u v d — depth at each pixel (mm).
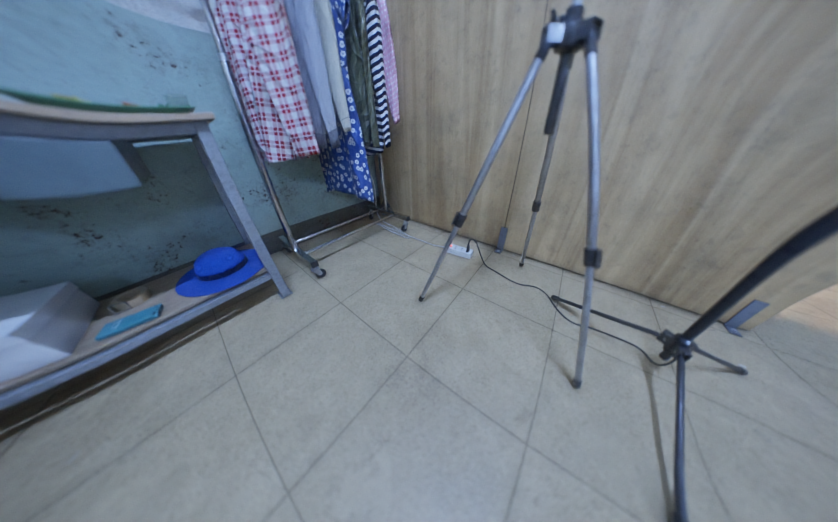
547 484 362
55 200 506
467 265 1057
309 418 463
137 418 420
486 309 793
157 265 733
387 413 483
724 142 511
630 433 425
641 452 392
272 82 557
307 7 528
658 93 556
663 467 366
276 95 578
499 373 574
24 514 321
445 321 742
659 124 588
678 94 529
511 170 961
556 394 518
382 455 409
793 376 510
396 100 933
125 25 509
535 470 383
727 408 448
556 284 923
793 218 486
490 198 1094
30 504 328
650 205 696
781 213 495
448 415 482
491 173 1028
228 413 453
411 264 1062
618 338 657
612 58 583
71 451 374
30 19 440
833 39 378
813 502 332
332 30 612
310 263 870
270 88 564
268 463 379
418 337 682
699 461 368
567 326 716
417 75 1016
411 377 565
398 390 533
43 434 399
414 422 468
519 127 855
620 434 426
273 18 480
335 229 1436
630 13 509
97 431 397
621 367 572
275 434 427
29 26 440
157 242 716
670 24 474
